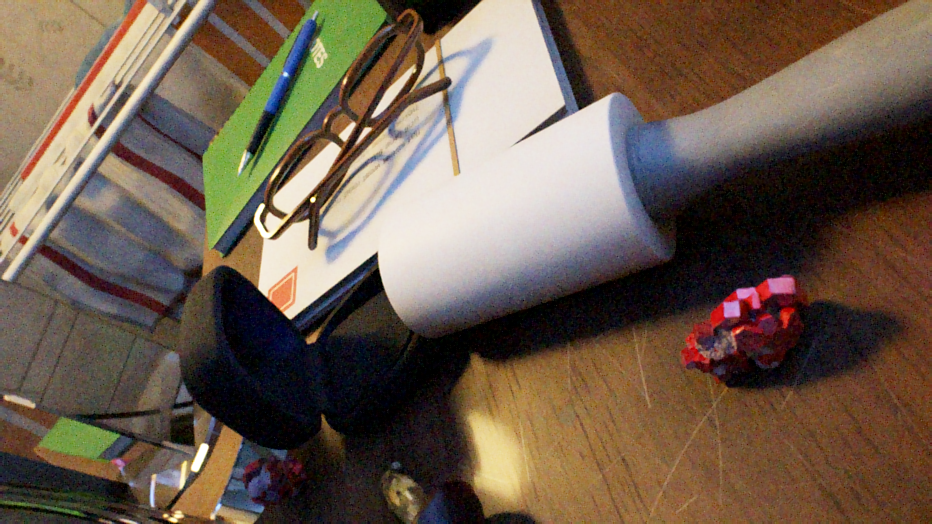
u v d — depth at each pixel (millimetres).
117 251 951
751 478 160
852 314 160
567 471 196
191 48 825
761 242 185
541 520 195
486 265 201
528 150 195
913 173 164
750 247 186
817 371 160
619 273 191
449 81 308
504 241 194
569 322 220
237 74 862
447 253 207
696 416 176
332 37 463
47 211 883
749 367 172
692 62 232
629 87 249
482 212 199
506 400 225
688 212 206
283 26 844
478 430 228
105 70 914
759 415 165
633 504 178
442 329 231
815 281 170
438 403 247
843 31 195
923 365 145
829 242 171
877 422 147
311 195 312
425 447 242
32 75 1204
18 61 1182
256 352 280
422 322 227
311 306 327
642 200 180
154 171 883
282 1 827
